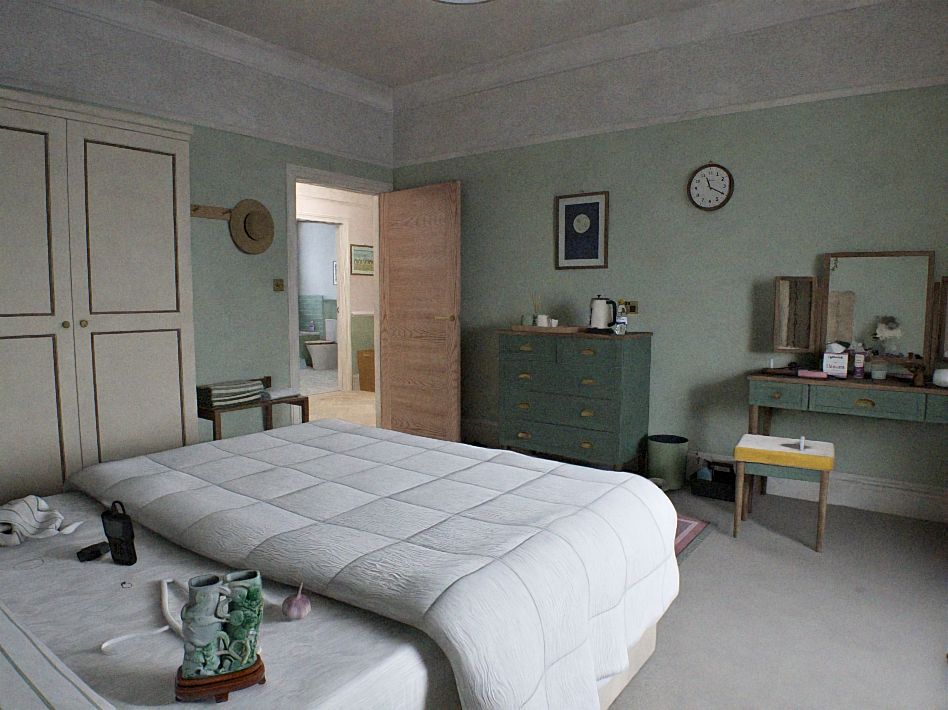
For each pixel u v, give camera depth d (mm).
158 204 3088
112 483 1760
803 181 3367
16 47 2990
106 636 1062
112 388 2961
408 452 2152
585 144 4158
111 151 2881
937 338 3038
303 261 10590
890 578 2450
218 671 896
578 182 4213
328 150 4672
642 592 1580
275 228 4354
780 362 3517
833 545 2808
